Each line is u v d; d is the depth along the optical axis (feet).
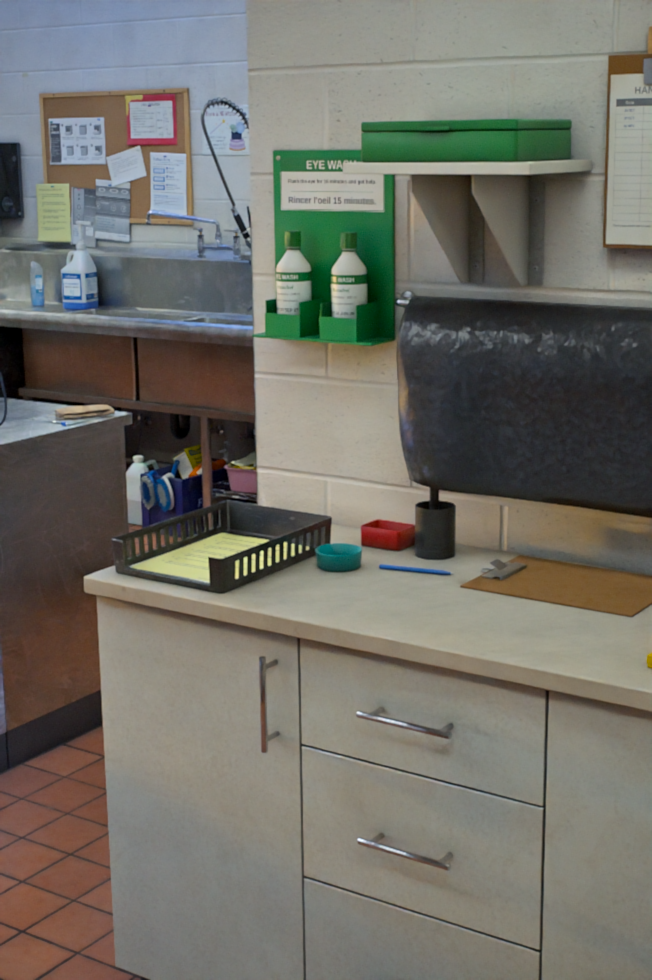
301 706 8.154
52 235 24.120
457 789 7.678
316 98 9.390
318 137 9.440
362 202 9.329
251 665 8.297
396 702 7.786
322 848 8.273
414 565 8.939
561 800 7.340
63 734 13.870
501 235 8.465
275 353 9.968
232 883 8.717
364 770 7.996
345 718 7.998
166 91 22.266
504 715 7.427
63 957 10.241
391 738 7.851
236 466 20.613
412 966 8.081
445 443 8.861
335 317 9.298
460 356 8.753
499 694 7.419
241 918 8.733
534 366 8.507
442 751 7.684
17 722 13.335
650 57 8.045
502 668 7.301
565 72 8.433
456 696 7.566
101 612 8.877
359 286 9.261
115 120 22.948
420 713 7.714
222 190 22.113
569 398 8.433
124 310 22.819
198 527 9.481
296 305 9.510
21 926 10.652
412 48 8.943
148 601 8.552
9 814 12.428
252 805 8.504
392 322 9.383
